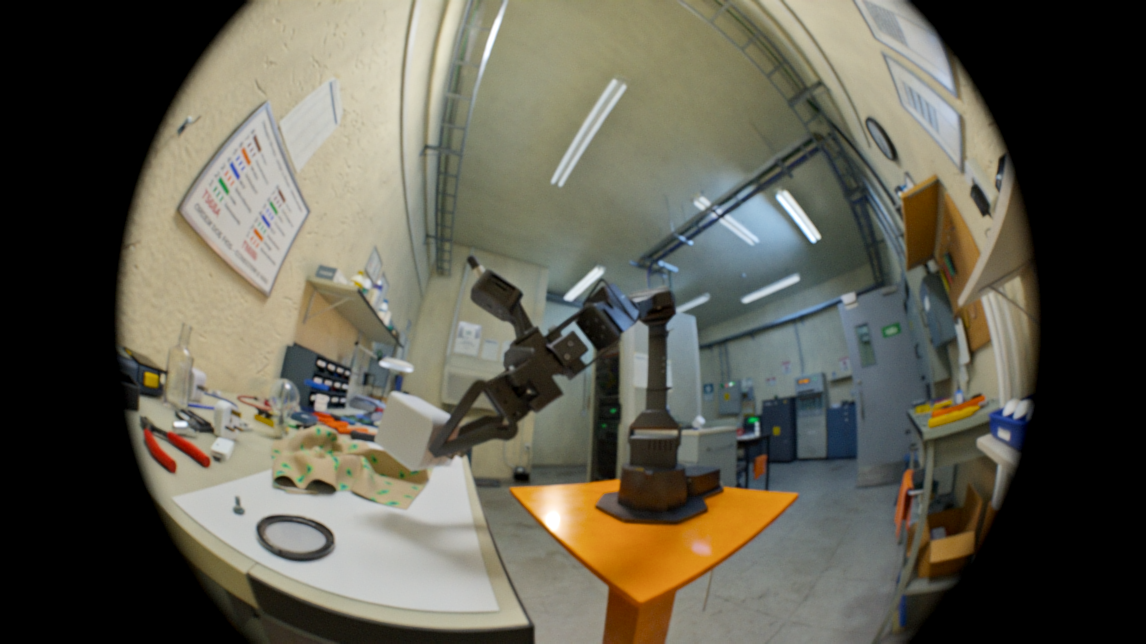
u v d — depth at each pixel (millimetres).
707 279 4317
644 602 143
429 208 2328
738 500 378
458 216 3123
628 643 252
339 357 1048
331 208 709
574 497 469
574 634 581
